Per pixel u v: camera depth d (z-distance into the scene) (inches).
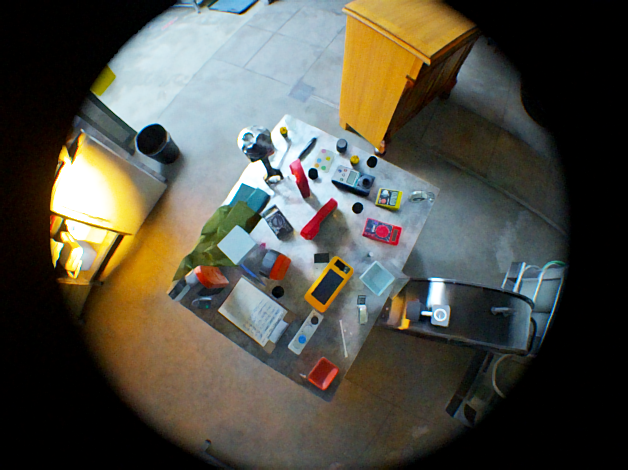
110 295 64.41
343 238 33.17
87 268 59.26
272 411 55.40
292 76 78.91
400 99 46.36
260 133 24.15
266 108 76.19
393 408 54.03
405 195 34.15
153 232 68.28
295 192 35.16
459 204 65.30
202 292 26.96
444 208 65.28
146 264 66.08
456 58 53.02
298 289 31.88
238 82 79.70
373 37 38.88
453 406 50.20
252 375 57.79
